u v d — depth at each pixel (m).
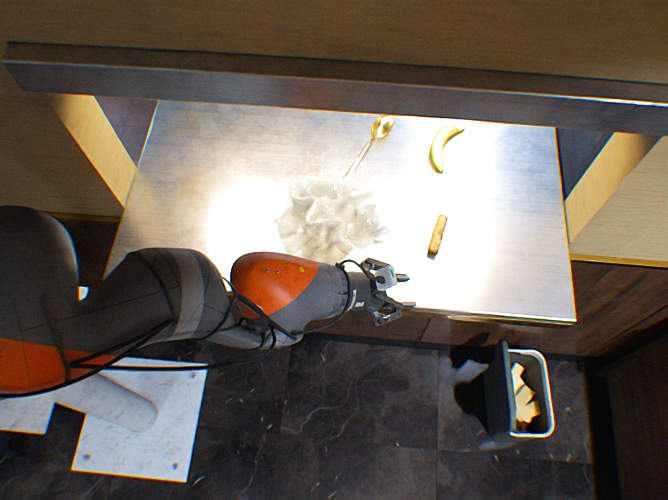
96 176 1.182
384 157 1.356
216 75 0.801
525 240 1.247
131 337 0.673
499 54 0.762
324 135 1.388
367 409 2.027
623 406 1.833
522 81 0.783
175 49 0.813
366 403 2.037
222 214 1.286
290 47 0.789
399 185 1.318
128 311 0.668
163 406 2.026
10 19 0.786
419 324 1.858
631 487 1.729
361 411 2.024
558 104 0.786
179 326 0.720
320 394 2.054
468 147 1.367
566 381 2.066
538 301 1.180
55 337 0.602
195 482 1.917
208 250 1.243
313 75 0.791
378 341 2.090
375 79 0.787
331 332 2.047
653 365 1.670
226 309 0.768
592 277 1.376
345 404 2.036
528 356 1.935
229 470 1.935
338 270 0.934
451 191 1.309
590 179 1.159
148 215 1.287
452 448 1.962
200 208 1.294
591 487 1.896
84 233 1.435
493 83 0.782
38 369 0.598
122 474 1.919
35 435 1.992
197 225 1.273
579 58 0.752
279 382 2.076
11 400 1.098
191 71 0.799
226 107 1.433
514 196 1.301
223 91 0.832
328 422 2.007
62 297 0.612
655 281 1.361
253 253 0.866
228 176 1.334
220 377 2.086
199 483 1.916
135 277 0.690
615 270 1.326
